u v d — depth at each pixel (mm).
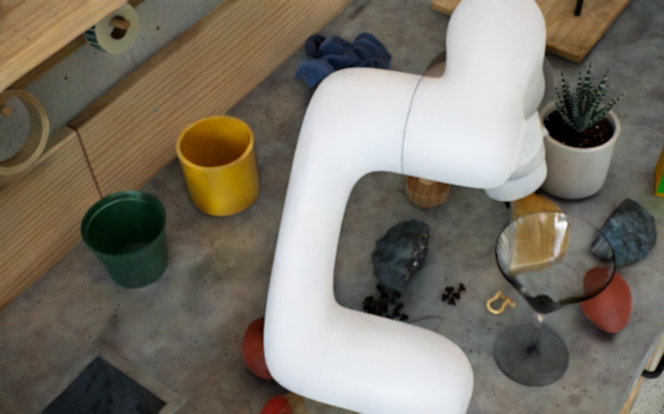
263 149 1233
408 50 1361
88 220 1059
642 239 1062
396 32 1393
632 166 1170
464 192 1157
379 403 675
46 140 938
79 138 1060
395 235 1072
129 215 1097
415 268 1066
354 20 1421
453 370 666
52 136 1042
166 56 1131
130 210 1092
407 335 683
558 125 1111
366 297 1045
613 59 1318
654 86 1273
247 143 1148
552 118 1123
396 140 659
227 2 1203
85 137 1064
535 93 767
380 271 1057
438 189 1129
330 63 1301
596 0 1387
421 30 1393
